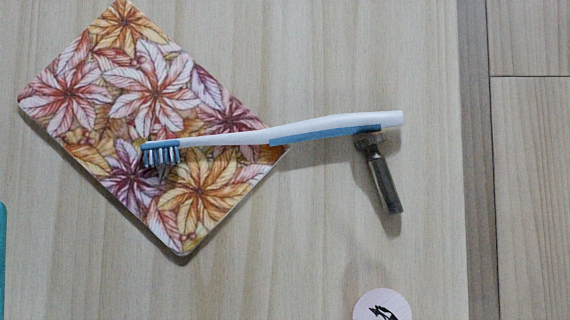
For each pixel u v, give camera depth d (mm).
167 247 673
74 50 698
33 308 664
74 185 682
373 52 703
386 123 676
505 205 1430
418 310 664
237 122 686
